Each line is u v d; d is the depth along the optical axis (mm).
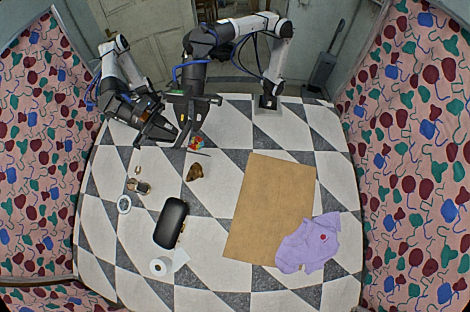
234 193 562
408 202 286
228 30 283
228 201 548
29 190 241
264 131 681
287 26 334
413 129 289
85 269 362
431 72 172
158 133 370
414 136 285
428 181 214
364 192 519
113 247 440
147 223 501
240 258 453
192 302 371
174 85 263
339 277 392
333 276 399
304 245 454
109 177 577
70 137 499
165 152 636
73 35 829
